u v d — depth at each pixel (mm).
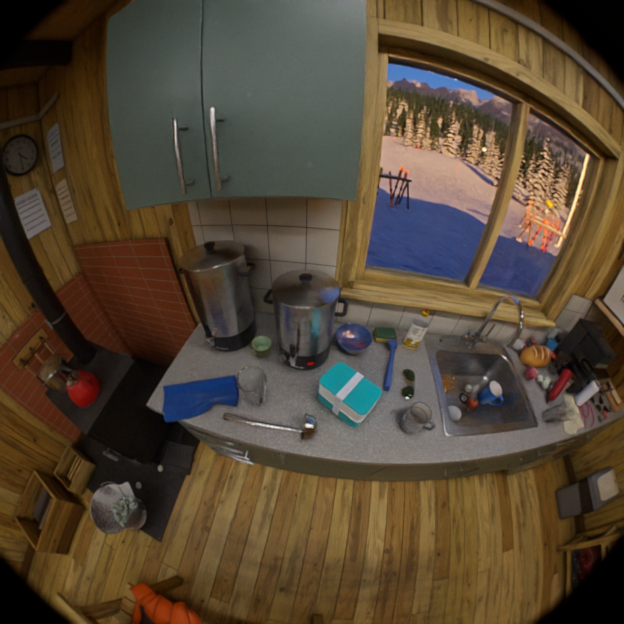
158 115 301
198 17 148
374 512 955
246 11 150
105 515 623
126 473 991
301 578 634
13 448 419
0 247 450
